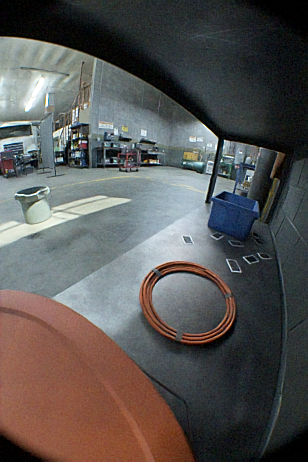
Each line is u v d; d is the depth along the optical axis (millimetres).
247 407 144
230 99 402
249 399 159
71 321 95
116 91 4264
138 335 309
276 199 971
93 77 3352
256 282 486
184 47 180
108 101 4277
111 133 4940
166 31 134
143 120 6084
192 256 612
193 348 284
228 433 104
